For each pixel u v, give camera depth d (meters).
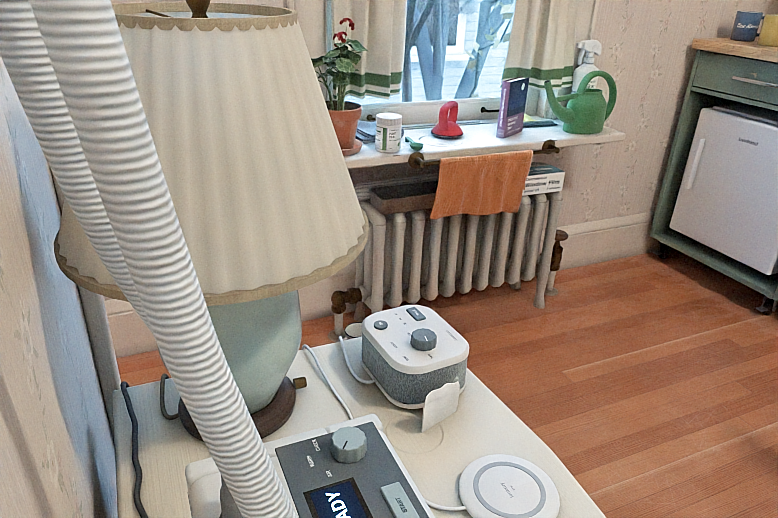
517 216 1.931
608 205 2.372
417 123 1.921
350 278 1.993
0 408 0.322
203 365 0.219
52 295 0.554
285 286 0.460
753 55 1.945
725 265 2.212
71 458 0.510
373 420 0.488
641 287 2.287
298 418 0.648
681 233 2.358
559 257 2.148
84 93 0.172
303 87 0.474
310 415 0.653
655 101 2.234
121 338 1.752
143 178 0.187
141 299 0.206
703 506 1.358
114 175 0.183
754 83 1.932
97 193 0.262
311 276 0.473
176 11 0.535
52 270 0.578
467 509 0.540
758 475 1.449
